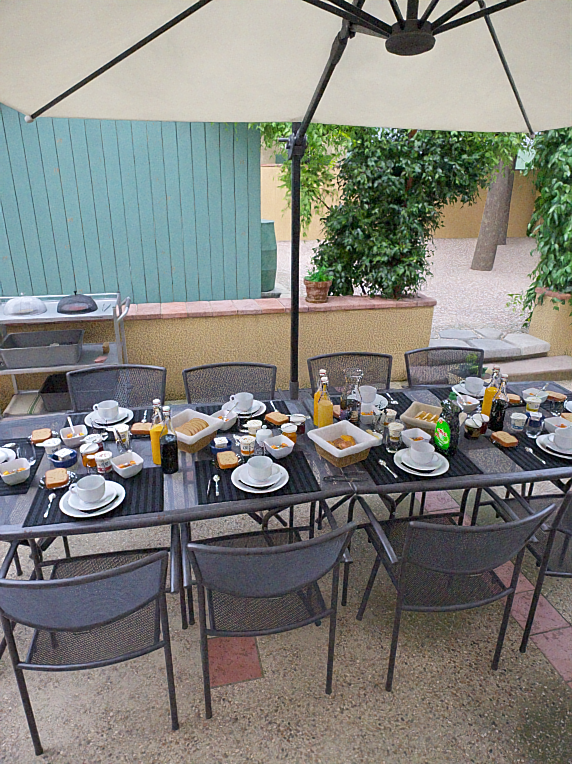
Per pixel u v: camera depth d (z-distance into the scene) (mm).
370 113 3041
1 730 1787
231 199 4511
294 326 3761
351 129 4438
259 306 4364
